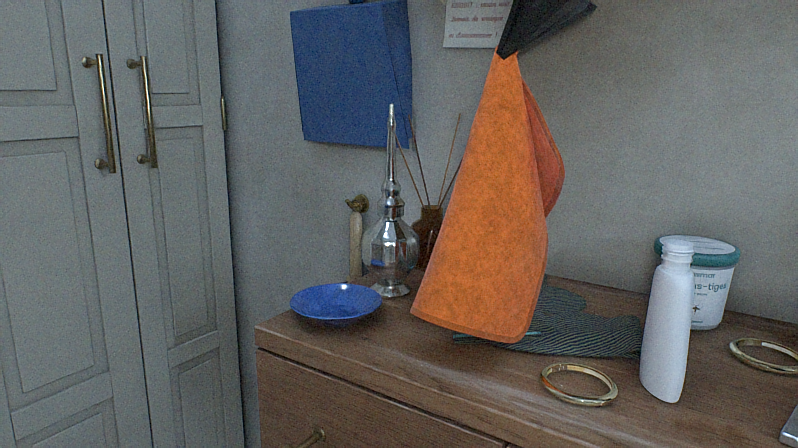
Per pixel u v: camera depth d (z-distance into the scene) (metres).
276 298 1.123
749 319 0.636
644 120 0.674
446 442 0.486
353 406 0.543
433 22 0.806
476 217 0.491
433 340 0.575
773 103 0.599
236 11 1.025
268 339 0.596
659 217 0.686
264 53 1.007
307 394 0.578
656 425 0.434
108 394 0.970
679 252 0.445
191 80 1.025
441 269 0.499
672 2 0.633
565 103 0.723
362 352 0.548
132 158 0.944
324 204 0.998
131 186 0.950
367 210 0.944
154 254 1.005
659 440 0.416
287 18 0.959
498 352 0.551
